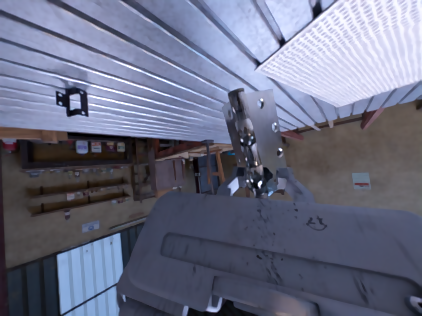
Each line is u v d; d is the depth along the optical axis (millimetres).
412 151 2024
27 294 2512
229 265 86
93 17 139
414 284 66
